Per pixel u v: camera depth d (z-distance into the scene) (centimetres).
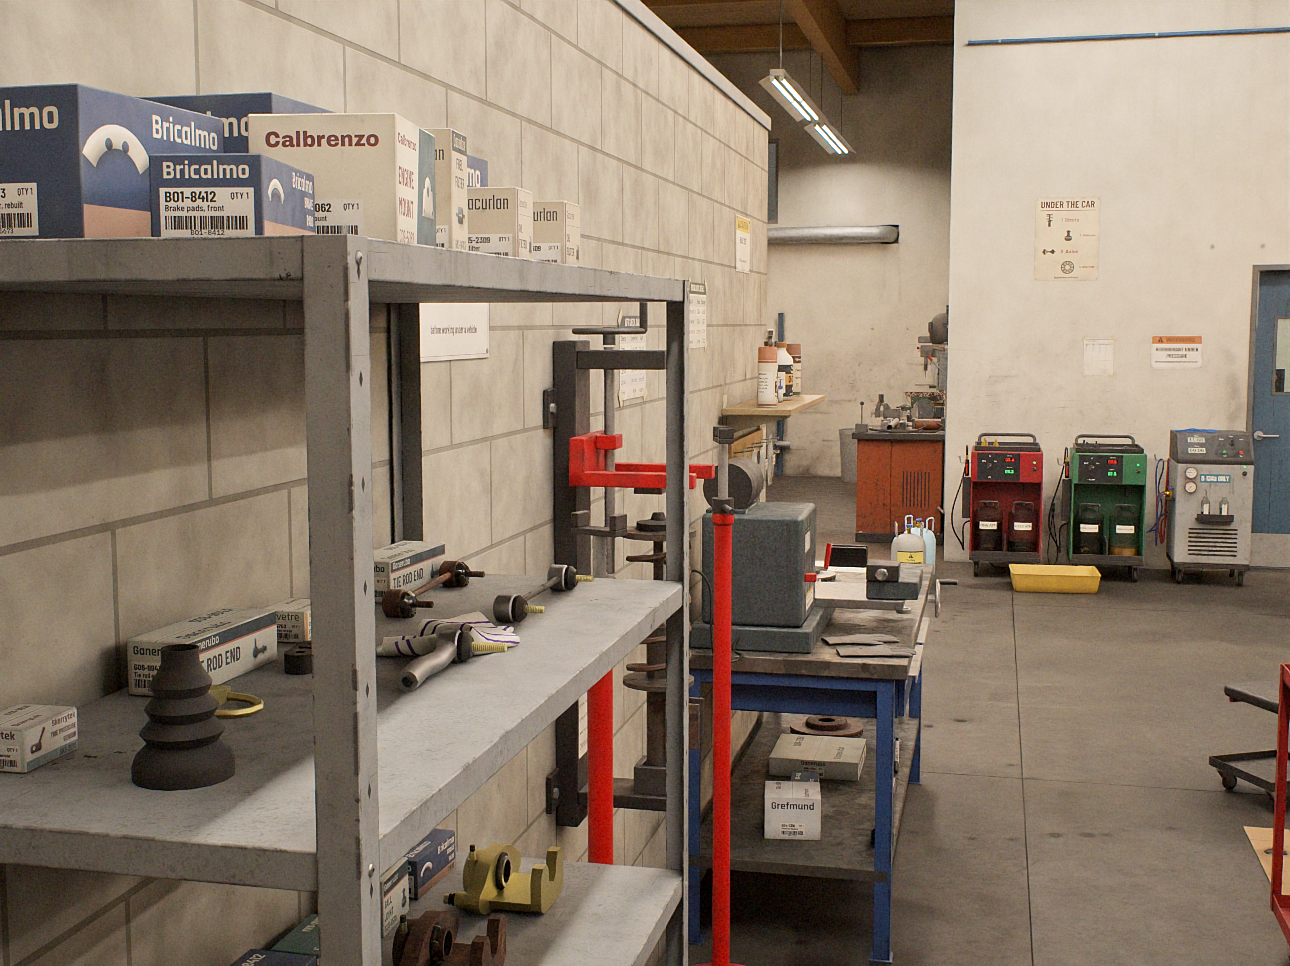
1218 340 1091.3
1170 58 1079.7
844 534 1299.4
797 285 1774.7
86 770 130.1
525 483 297.8
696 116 456.2
